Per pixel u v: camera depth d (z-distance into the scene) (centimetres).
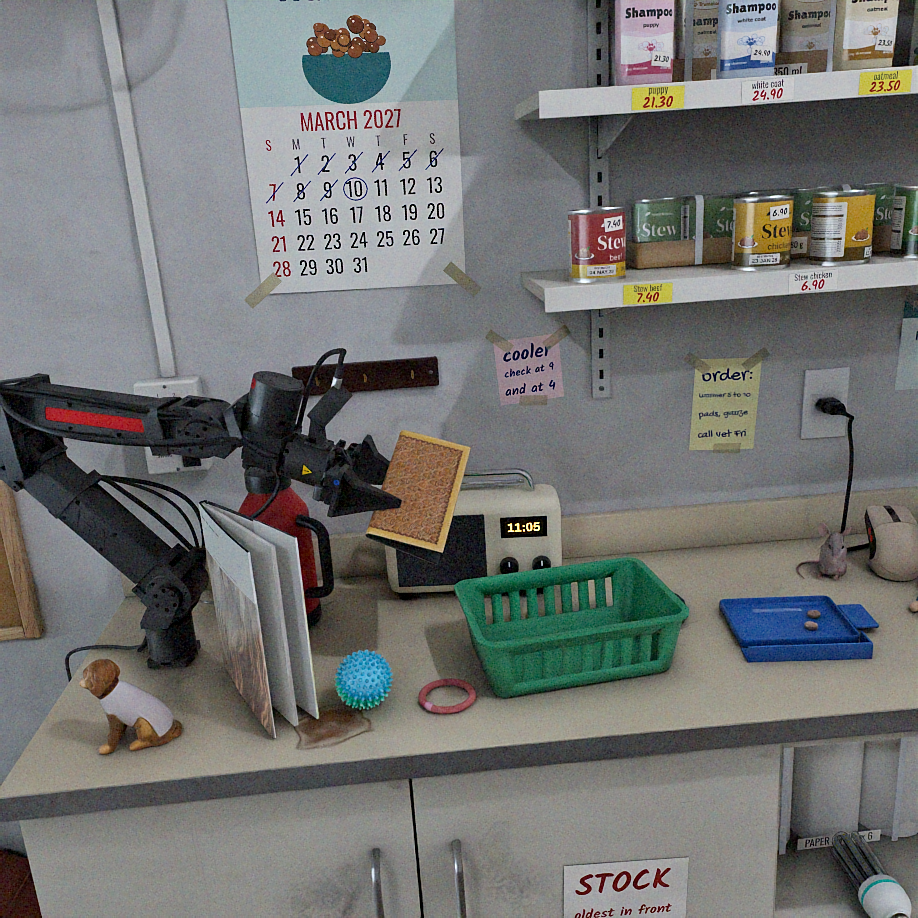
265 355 131.7
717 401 139.0
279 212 125.5
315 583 124.9
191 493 137.2
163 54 118.8
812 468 143.8
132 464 135.1
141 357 130.4
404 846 102.0
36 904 145.0
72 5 116.3
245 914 103.1
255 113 121.4
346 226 126.7
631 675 107.1
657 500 143.5
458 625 123.0
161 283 127.1
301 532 120.4
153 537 115.0
